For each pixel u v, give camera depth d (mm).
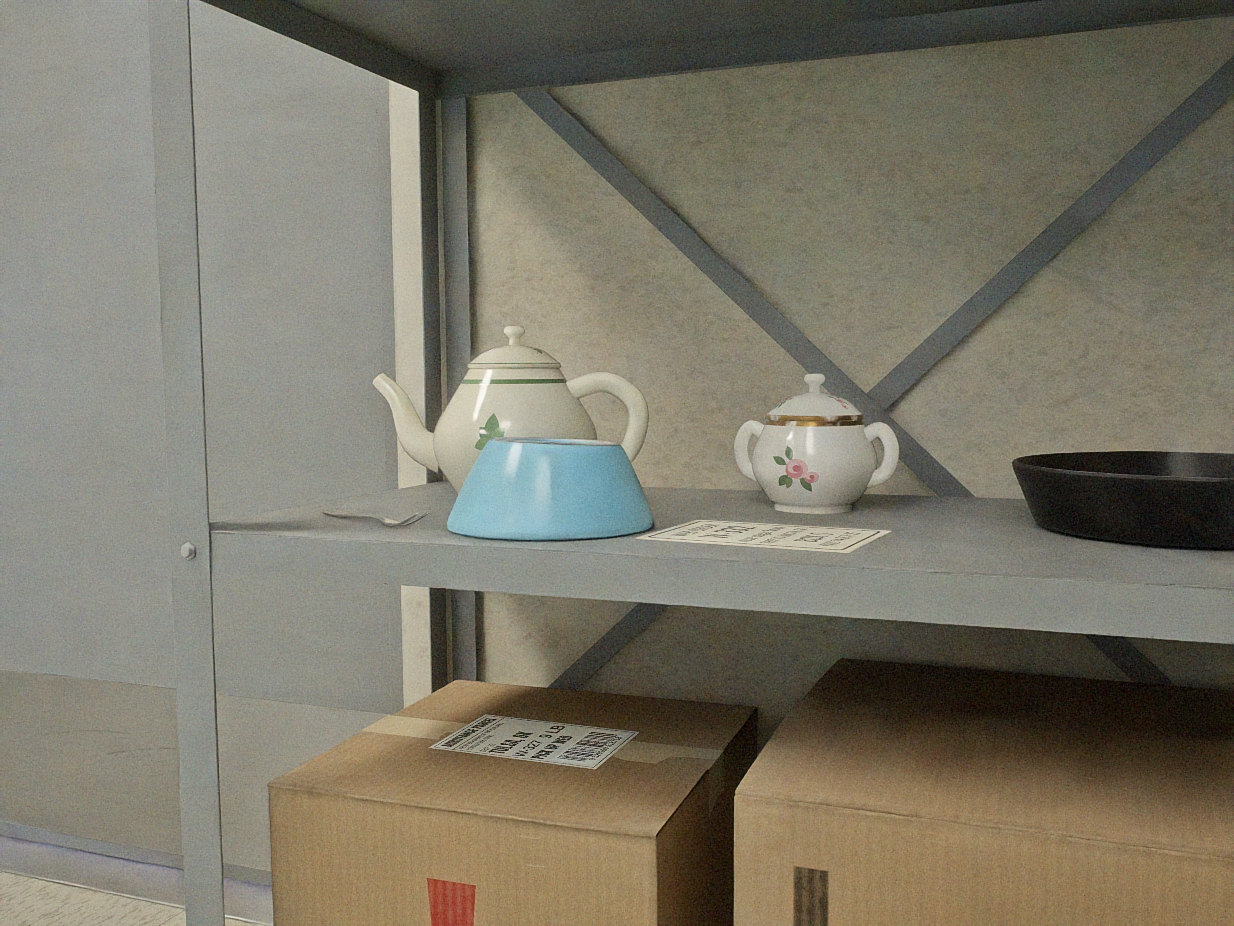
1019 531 808
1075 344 994
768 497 942
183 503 844
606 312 1149
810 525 847
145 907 1426
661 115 1111
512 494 787
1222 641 604
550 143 1155
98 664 1534
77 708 1553
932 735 807
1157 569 653
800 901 716
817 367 1066
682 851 841
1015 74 993
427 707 1081
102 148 1457
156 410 1461
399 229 1210
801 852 713
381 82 1219
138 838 1533
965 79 1008
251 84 1367
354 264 1337
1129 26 945
